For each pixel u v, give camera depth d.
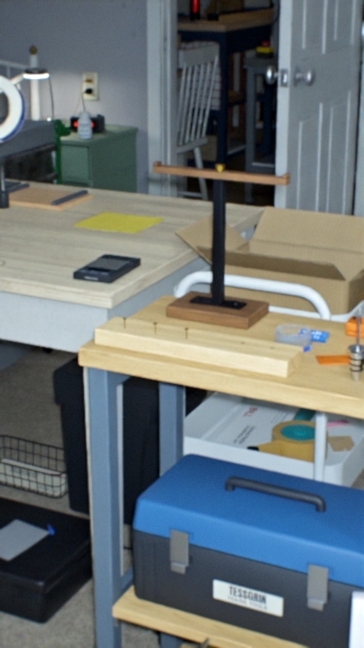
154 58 4.318
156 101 4.371
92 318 1.861
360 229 2.091
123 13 4.337
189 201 2.455
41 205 2.385
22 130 3.248
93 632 2.180
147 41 4.310
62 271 1.932
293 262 1.849
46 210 2.371
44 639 2.158
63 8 4.450
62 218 2.303
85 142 4.116
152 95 4.371
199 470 1.753
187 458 1.794
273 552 1.574
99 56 4.442
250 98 5.535
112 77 4.445
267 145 6.704
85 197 2.452
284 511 1.627
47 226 2.238
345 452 2.105
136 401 2.442
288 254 2.120
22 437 3.039
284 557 1.567
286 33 3.216
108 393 1.587
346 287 1.888
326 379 1.455
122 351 1.554
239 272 1.972
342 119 3.861
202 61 4.792
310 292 1.780
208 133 6.856
